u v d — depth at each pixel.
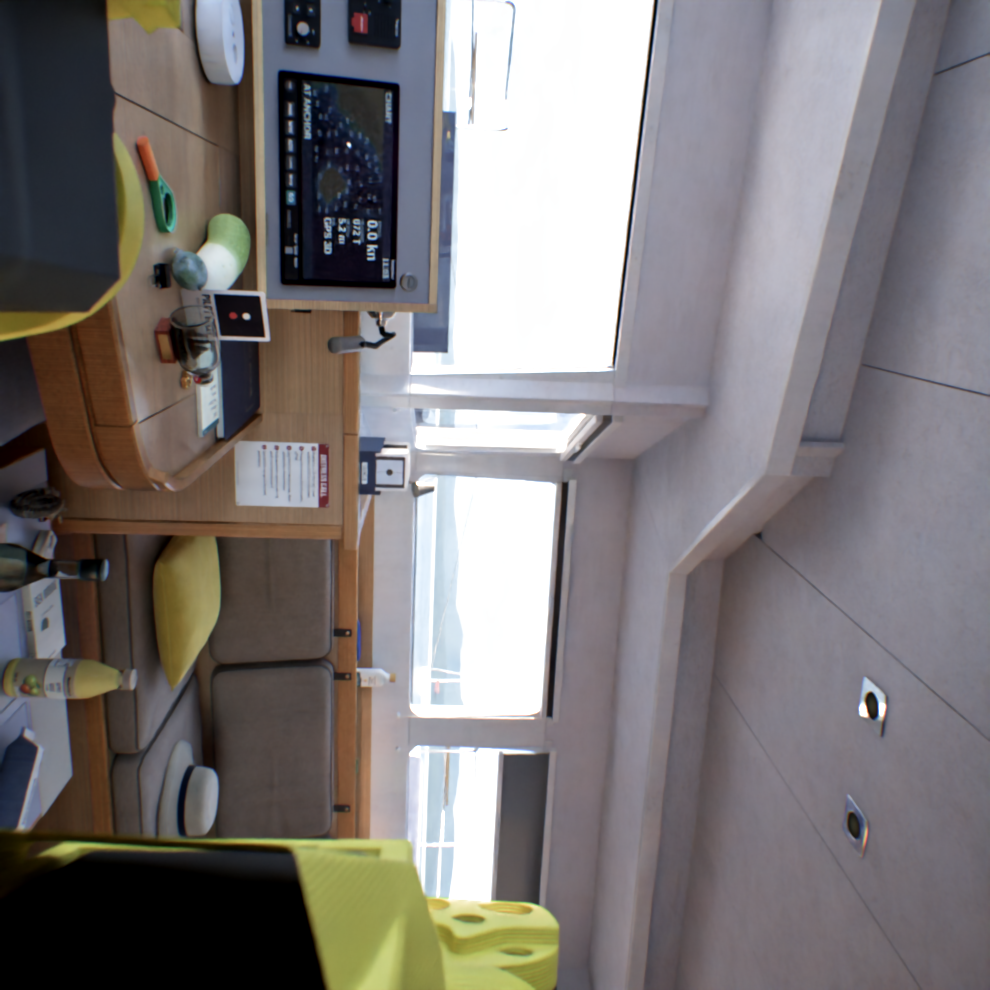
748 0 1.732
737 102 1.811
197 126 1.342
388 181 1.616
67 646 2.058
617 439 2.511
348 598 2.758
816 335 1.546
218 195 1.479
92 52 0.067
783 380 1.608
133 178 0.078
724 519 1.934
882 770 1.536
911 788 1.441
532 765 3.079
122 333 1.054
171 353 1.192
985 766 1.248
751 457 1.771
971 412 1.287
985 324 1.254
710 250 1.936
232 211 1.580
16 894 0.054
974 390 1.280
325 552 2.644
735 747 2.287
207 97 1.392
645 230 1.906
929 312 1.398
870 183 1.468
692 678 2.492
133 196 0.077
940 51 1.364
